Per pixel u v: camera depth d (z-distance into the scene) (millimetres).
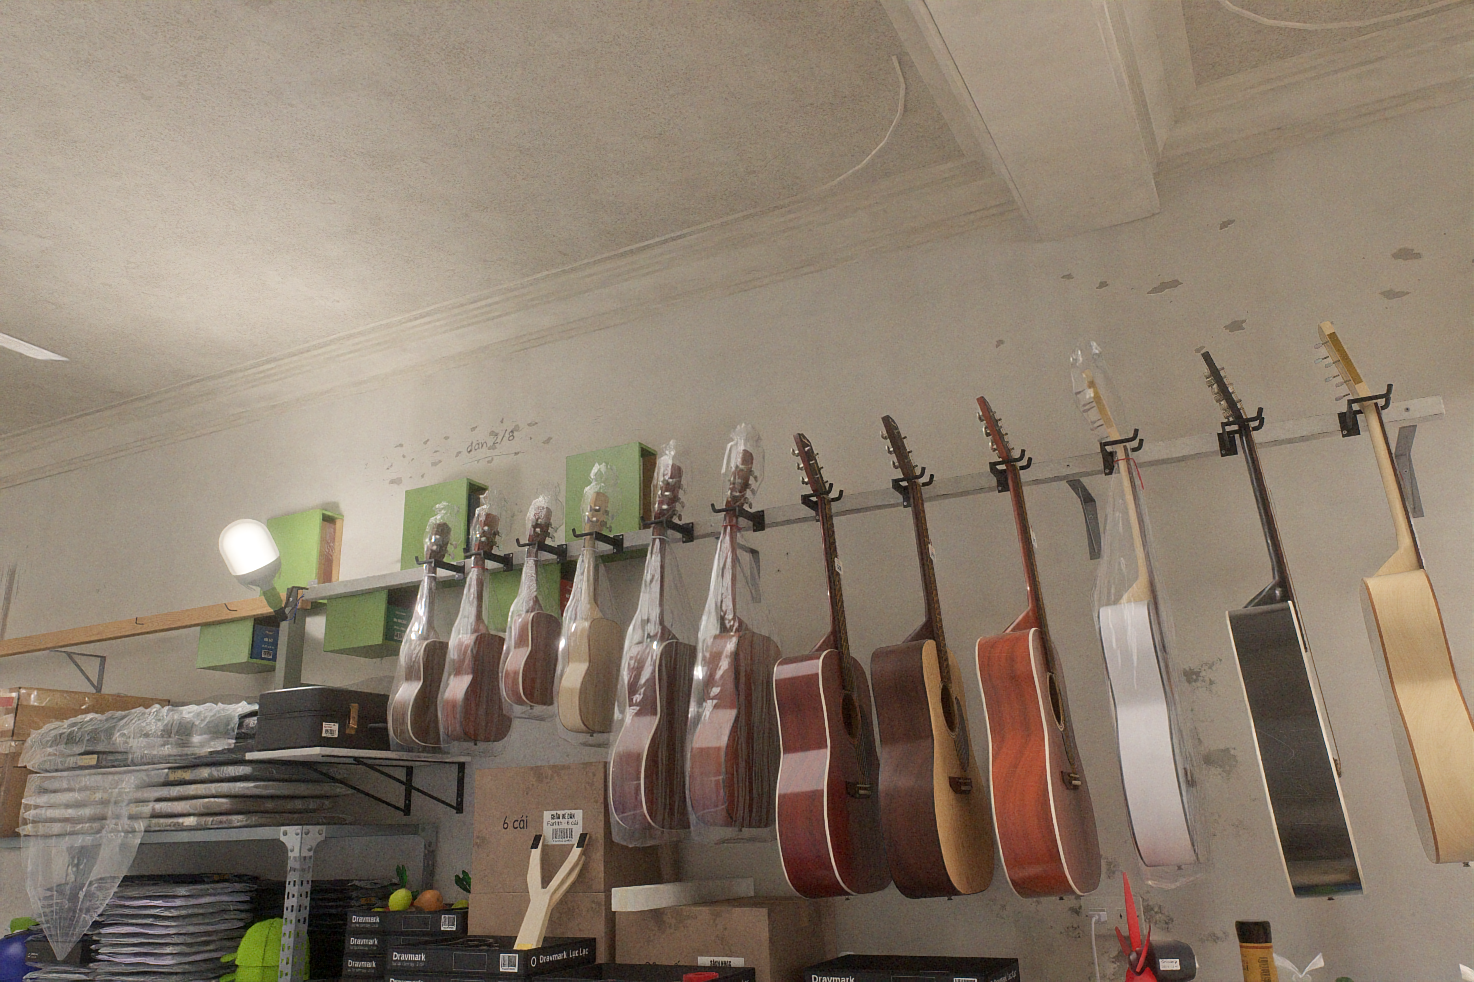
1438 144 2425
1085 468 2361
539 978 2198
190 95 2495
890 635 2720
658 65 2445
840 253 3041
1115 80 2190
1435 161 2419
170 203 2912
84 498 4432
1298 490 2378
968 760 2330
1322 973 2140
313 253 3182
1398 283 2391
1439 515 2245
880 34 2371
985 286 2841
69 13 2239
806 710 2285
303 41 2338
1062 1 1968
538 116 2606
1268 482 2410
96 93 2479
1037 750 2039
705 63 2443
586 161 2787
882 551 2786
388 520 3616
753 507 2992
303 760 2943
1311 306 2462
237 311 3514
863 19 2325
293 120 2593
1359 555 2293
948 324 2862
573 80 2485
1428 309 2351
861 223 2995
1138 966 1764
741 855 2754
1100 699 2456
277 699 2847
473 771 3200
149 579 4110
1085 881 2062
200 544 4026
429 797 3087
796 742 2279
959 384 2805
